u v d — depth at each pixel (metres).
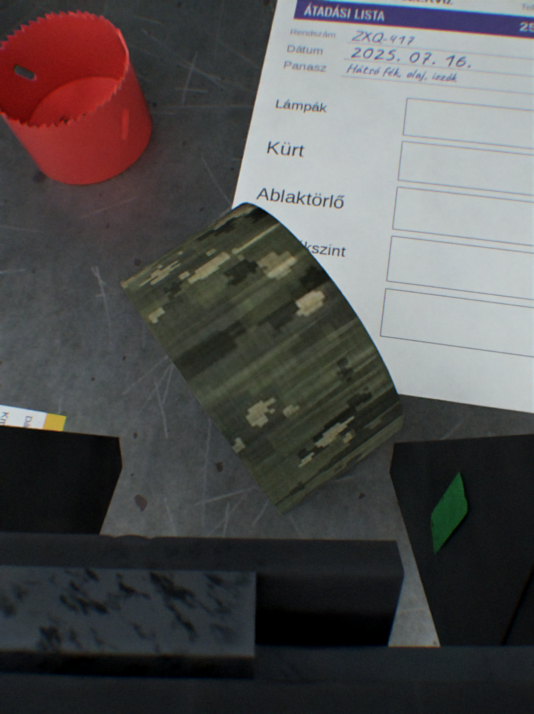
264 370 0.170
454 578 0.109
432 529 0.122
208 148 0.325
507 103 0.320
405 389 0.273
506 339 0.277
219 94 0.336
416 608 0.243
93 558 0.051
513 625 0.084
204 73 0.342
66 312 0.298
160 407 0.279
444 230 0.298
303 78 0.335
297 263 0.176
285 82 0.335
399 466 0.154
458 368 0.274
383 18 0.346
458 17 0.342
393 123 0.321
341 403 0.179
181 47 0.350
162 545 0.053
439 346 0.278
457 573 0.107
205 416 0.276
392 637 0.240
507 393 0.269
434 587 0.121
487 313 0.282
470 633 0.100
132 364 0.287
